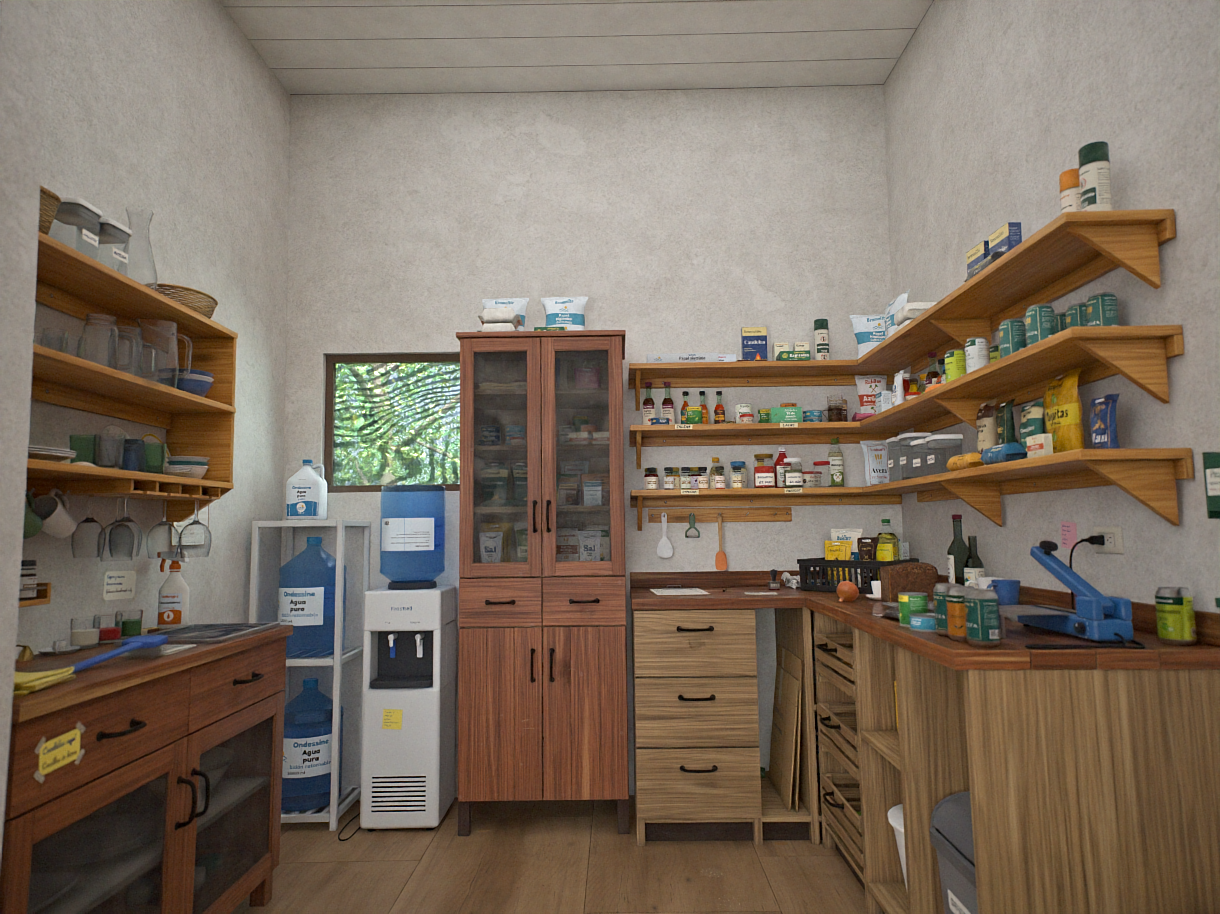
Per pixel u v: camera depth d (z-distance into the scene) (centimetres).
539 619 305.9
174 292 242.6
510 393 317.4
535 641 305.2
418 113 373.5
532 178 370.2
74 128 226.4
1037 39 239.0
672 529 354.8
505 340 316.1
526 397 326.4
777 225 367.1
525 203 369.1
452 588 336.3
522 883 260.6
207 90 299.4
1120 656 164.6
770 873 265.7
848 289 364.1
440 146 372.0
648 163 370.4
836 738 264.5
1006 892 161.1
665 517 350.0
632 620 324.1
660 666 293.4
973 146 280.7
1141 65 192.9
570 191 369.5
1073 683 164.6
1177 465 178.2
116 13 246.9
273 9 315.0
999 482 259.1
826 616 292.5
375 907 246.2
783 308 363.6
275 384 352.1
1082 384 214.3
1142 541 193.6
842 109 371.9
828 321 362.8
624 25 326.1
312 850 291.1
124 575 244.4
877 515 354.6
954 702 204.9
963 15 288.5
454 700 337.4
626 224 367.8
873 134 370.6
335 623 316.4
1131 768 163.0
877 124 371.1
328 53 343.3
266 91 349.6
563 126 372.3
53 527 202.9
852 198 368.0
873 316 349.1
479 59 348.1
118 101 246.3
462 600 306.9
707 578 351.0
